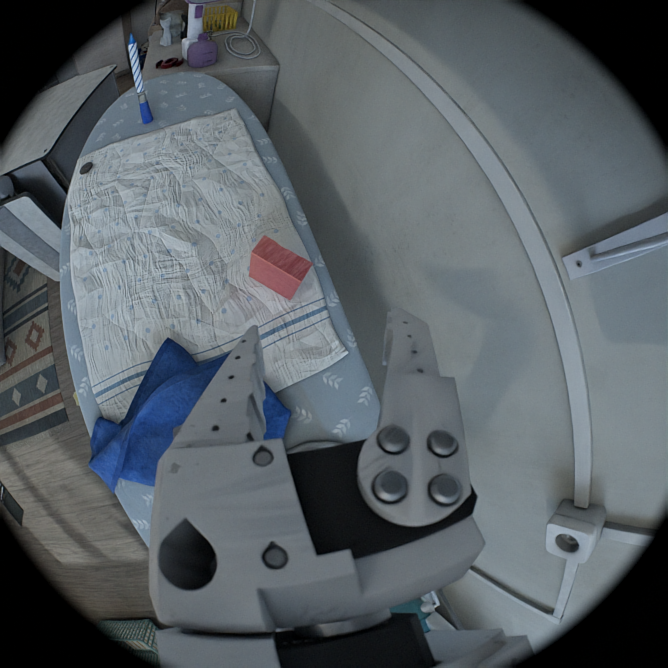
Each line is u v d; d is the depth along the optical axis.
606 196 0.112
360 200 0.439
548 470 0.234
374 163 0.363
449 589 0.602
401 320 0.104
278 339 0.311
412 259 0.378
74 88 0.264
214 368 0.273
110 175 0.268
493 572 0.361
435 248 0.327
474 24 0.109
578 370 0.177
